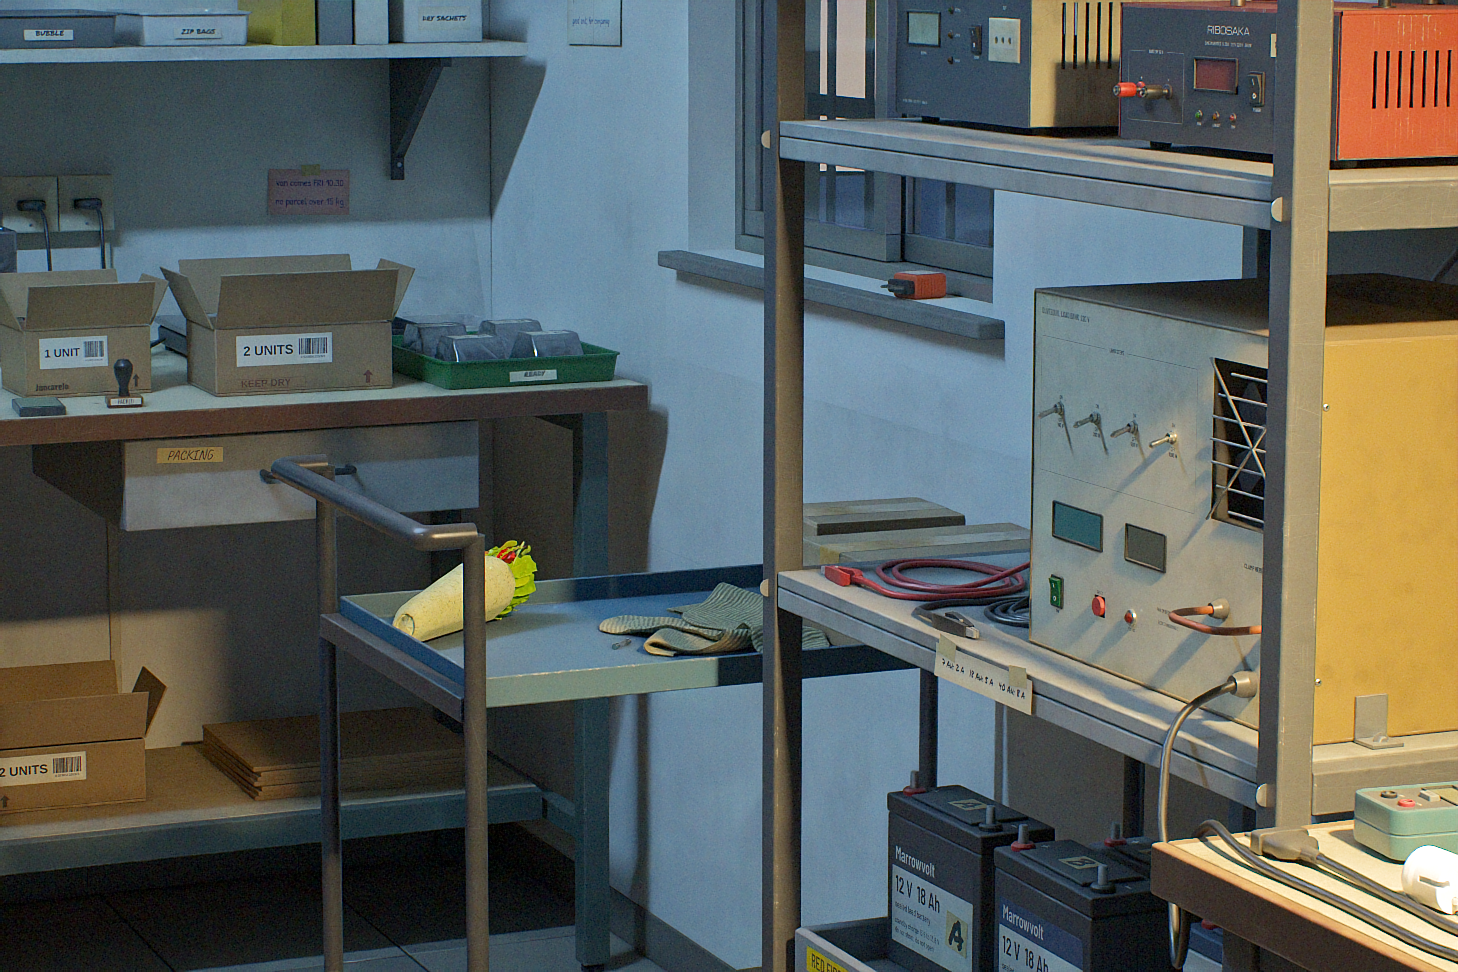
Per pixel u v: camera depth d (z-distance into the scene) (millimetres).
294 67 5447
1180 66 2768
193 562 5498
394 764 5202
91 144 5338
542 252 5412
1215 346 2676
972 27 3064
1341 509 2583
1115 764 3873
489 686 3362
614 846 5288
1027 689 2855
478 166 5591
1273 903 2269
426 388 4902
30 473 5374
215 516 4750
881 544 3654
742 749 4820
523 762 5634
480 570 3319
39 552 5397
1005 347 4048
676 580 3916
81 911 5418
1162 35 2789
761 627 3604
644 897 5188
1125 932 2995
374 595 3776
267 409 4729
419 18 5271
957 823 3223
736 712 4831
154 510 4715
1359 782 2549
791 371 3281
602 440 4984
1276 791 2521
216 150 5417
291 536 5556
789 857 3354
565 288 5331
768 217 3268
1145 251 3745
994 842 3184
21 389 4797
